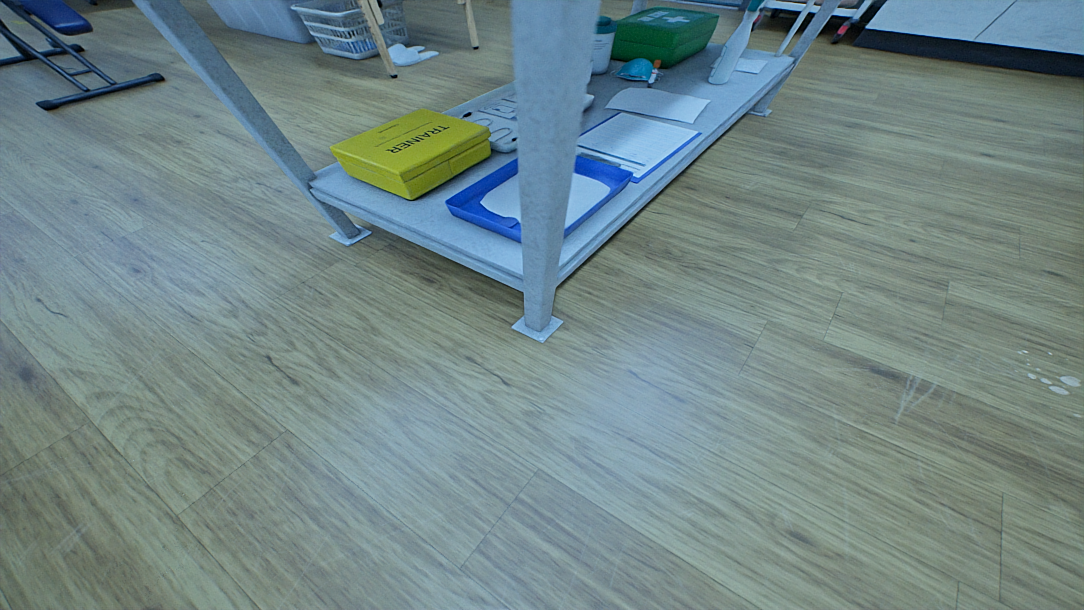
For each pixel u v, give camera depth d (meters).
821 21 1.040
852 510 0.515
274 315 0.745
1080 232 0.896
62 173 1.096
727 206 0.972
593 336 0.707
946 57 1.679
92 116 1.346
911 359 0.671
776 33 1.947
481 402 0.622
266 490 0.536
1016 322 0.723
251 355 0.684
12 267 0.839
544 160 0.292
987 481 0.538
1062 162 1.103
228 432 0.592
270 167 1.111
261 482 0.543
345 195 0.677
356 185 0.698
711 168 1.093
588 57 0.231
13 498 0.531
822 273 0.812
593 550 0.487
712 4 2.352
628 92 0.958
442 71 1.618
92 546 0.493
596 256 0.851
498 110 0.891
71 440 0.585
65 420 0.606
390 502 0.525
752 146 1.176
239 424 0.600
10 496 0.533
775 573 0.470
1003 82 1.501
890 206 0.968
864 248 0.863
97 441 0.584
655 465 0.555
